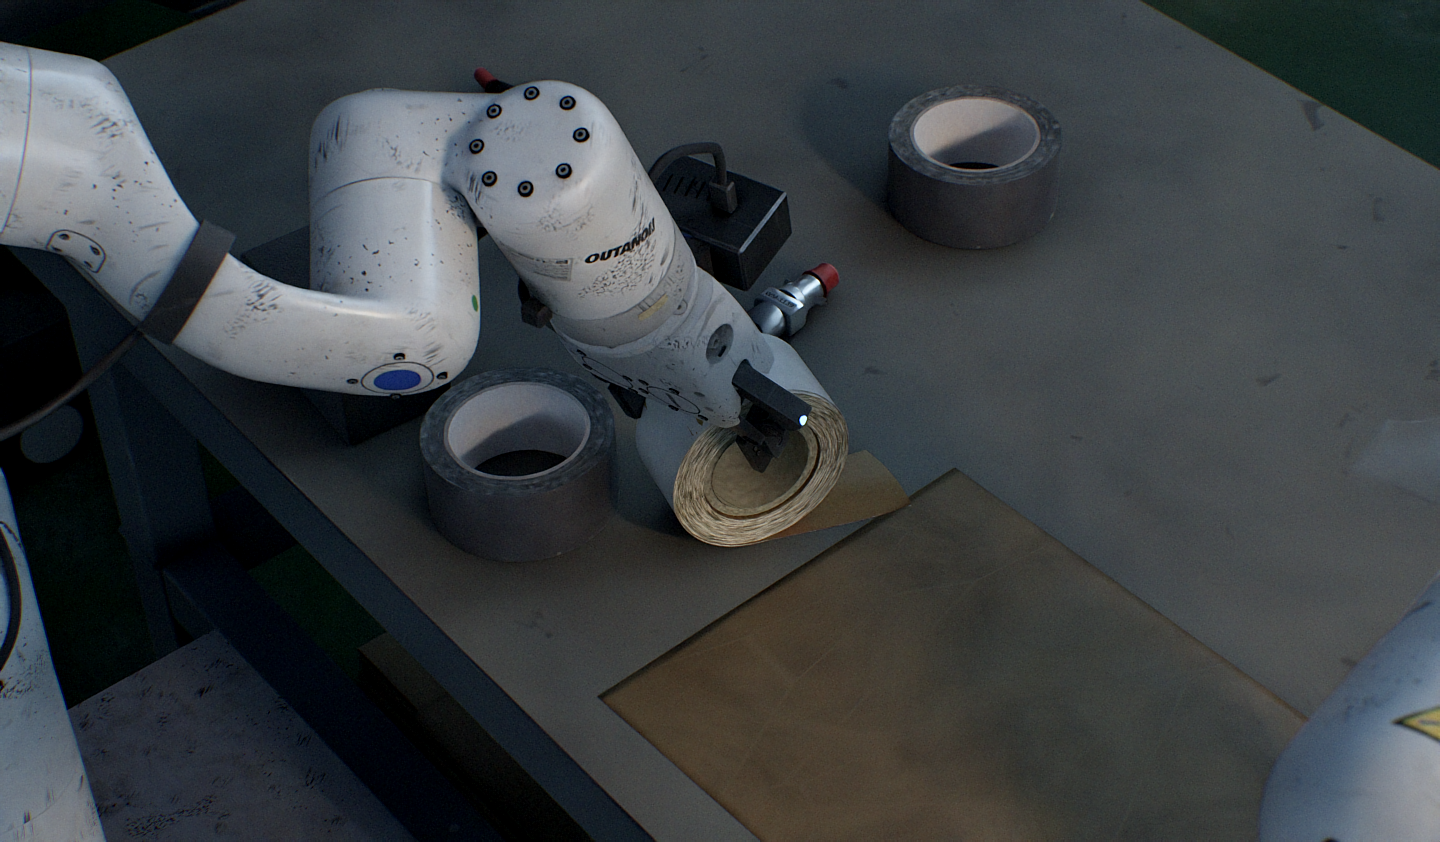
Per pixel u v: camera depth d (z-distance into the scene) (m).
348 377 1.138
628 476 1.486
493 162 1.136
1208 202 1.658
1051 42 1.800
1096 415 1.511
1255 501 1.452
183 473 1.798
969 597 1.404
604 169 1.130
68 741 1.353
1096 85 1.759
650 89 1.775
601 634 1.394
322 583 2.278
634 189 1.159
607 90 1.775
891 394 1.531
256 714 1.597
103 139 1.083
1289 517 1.442
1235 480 1.466
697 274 1.256
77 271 1.647
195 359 1.577
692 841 1.286
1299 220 1.641
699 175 1.321
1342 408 1.508
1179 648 1.371
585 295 1.190
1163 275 1.605
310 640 1.771
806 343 1.568
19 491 2.381
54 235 1.097
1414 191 1.659
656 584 1.420
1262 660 1.363
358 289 1.125
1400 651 0.764
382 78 1.796
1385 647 0.777
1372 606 1.389
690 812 1.300
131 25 2.561
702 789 1.311
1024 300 1.591
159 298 1.095
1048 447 1.491
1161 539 1.432
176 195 1.089
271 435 1.523
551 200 1.125
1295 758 0.734
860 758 1.322
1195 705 1.341
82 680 2.201
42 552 2.320
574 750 1.333
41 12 2.111
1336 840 0.716
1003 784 1.306
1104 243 1.630
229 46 1.833
